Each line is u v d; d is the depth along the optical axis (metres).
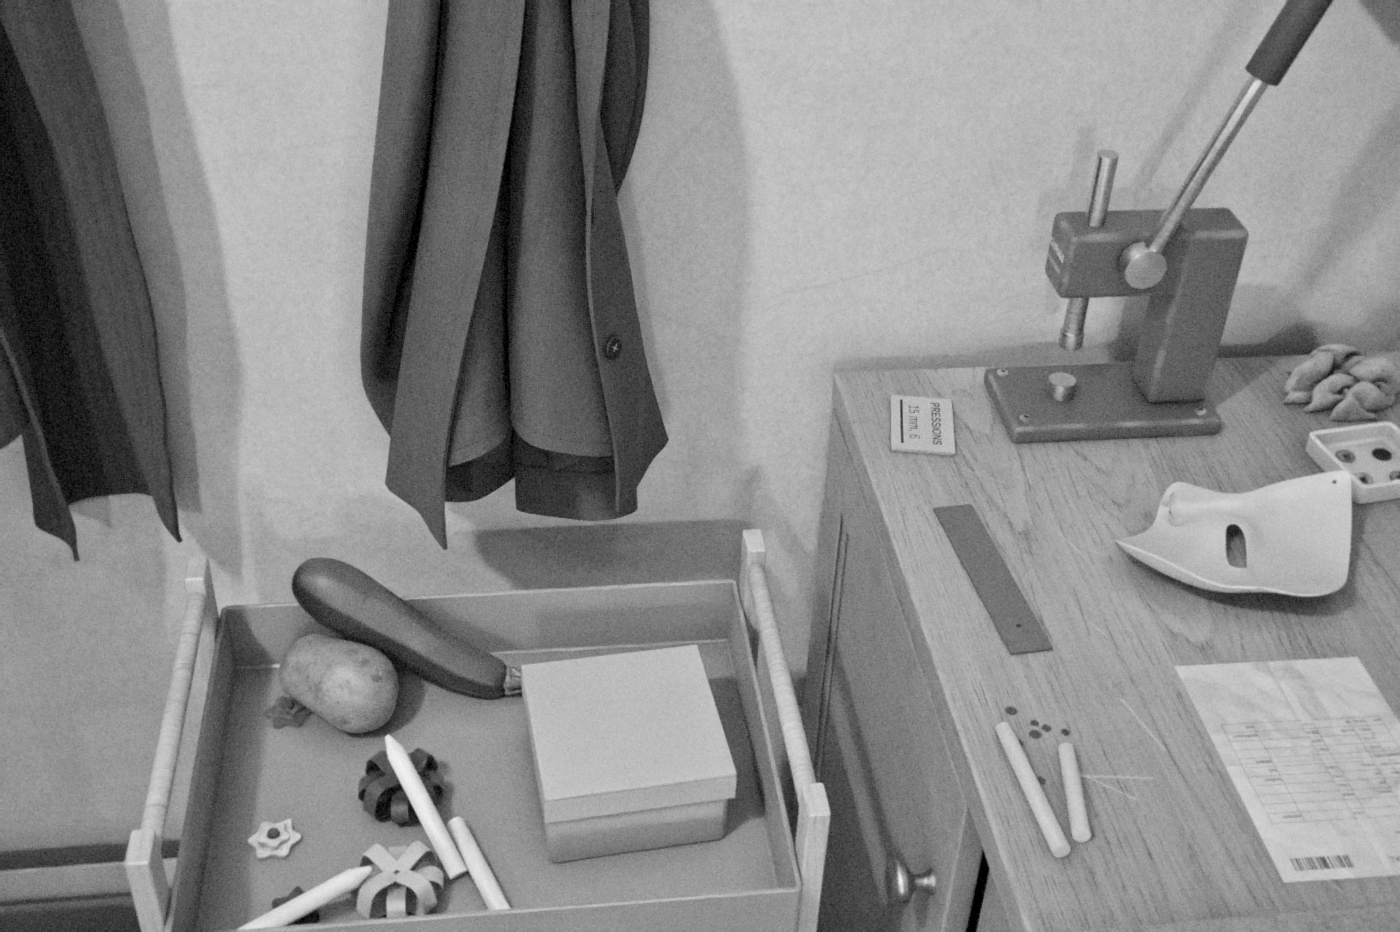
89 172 1.112
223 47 1.162
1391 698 1.051
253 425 1.353
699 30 1.198
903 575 1.136
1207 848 0.943
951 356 1.399
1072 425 1.265
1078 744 1.007
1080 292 1.218
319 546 1.436
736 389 1.391
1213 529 1.166
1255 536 1.165
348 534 1.432
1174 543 1.167
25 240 1.211
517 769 1.233
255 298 1.283
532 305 1.140
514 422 1.197
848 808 1.396
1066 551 1.162
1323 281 1.400
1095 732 1.016
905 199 1.302
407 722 1.269
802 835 1.070
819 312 1.356
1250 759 1.001
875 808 1.290
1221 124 1.137
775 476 1.453
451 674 1.266
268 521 1.413
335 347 1.319
